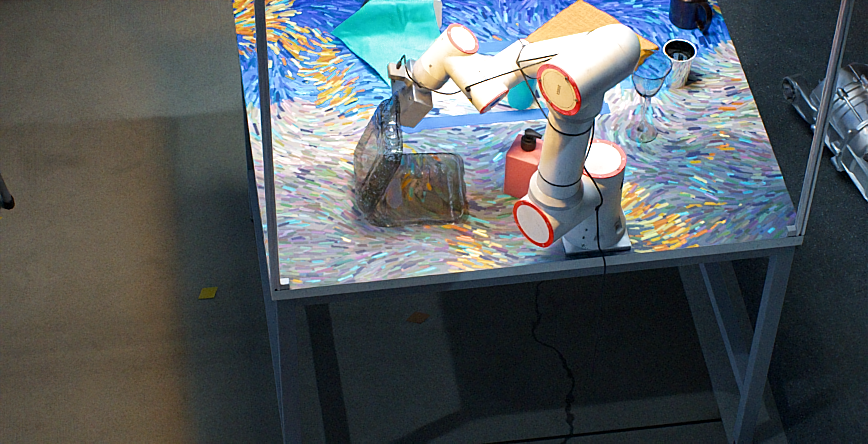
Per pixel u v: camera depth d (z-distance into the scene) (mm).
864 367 5431
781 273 4738
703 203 4696
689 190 4723
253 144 4799
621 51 4106
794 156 5958
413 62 4581
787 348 5472
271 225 4350
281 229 4621
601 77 4078
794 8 6397
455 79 4457
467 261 4565
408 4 4959
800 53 6257
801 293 5604
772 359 5446
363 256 4570
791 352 5463
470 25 5090
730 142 4830
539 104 4436
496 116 4875
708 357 5448
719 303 5287
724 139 4836
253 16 5100
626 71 4125
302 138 4815
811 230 5762
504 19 5107
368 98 4909
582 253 4581
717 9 5147
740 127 4865
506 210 4671
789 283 5628
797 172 5914
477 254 4580
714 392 5369
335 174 4738
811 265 5673
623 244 4589
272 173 4230
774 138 6006
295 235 4609
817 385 5389
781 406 5340
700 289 5609
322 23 5086
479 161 4774
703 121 4876
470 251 4586
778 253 4683
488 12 5123
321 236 4609
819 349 5471
